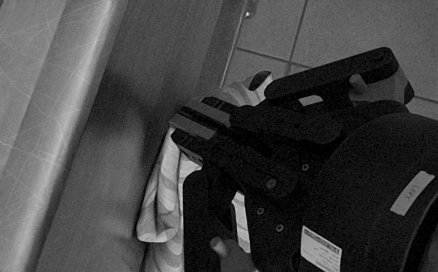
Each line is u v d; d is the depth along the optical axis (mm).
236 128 335
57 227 232
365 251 230
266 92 338
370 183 236
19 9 240
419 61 1140
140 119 354
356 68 315
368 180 237
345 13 1161
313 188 252
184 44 424
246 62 1141
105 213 333
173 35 380
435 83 1131
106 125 260
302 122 303
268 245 278
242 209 446
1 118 230
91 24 237
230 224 325
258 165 301
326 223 244
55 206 225
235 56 1143
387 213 226
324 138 287
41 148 226
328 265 244
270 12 1162
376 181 234
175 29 381
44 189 223
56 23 238
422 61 1140
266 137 319
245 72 1137
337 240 240
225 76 925
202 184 320
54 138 227
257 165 301
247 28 1155
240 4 948
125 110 315
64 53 234
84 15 237
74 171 234
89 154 247
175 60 408
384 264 224
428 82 1131
